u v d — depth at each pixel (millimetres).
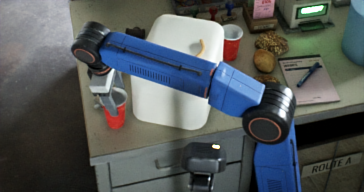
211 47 1827
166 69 1455
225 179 1987
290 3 2121
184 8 2193
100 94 1602
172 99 1721
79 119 2971
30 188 2653
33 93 3100
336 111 1873
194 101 1712
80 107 3034
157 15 2212
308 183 2327
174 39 1849
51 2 3713
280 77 1974
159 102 1741
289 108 1458
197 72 1447
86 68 1979
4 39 3425
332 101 1888
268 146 1503
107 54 1486
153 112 1773
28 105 3033
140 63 1467
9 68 3240
